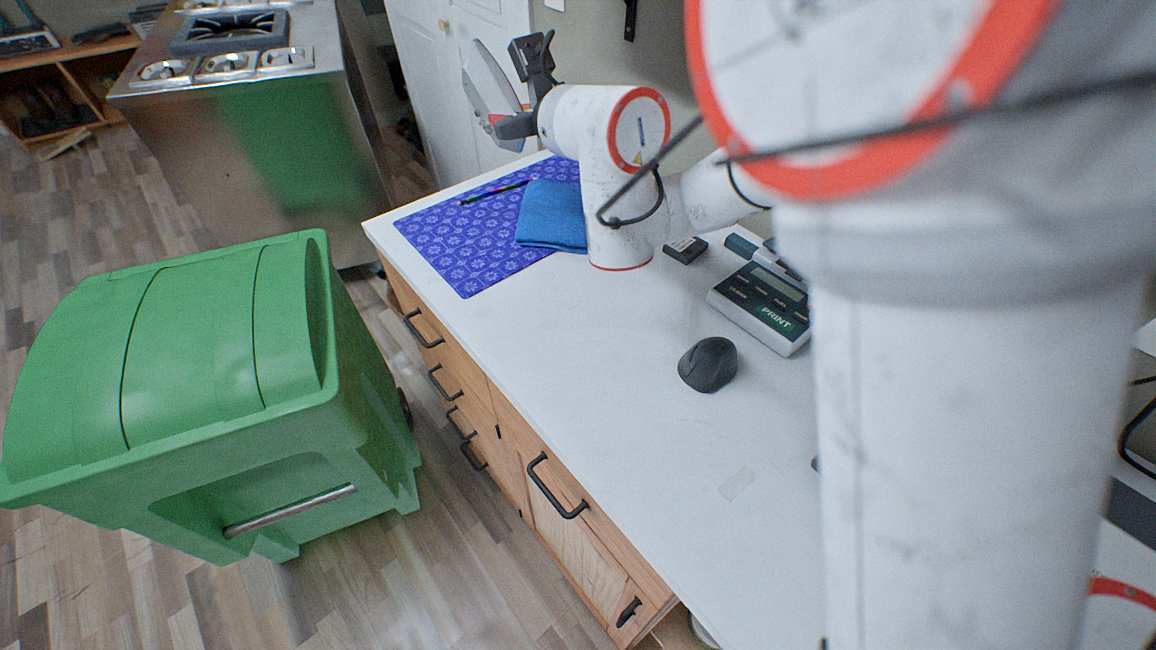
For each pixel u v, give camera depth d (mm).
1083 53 93
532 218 854
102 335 787
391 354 1793
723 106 164
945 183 112
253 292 862
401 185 2575
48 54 2599
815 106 129
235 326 809
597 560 811
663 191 488
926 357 139
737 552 507
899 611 178
